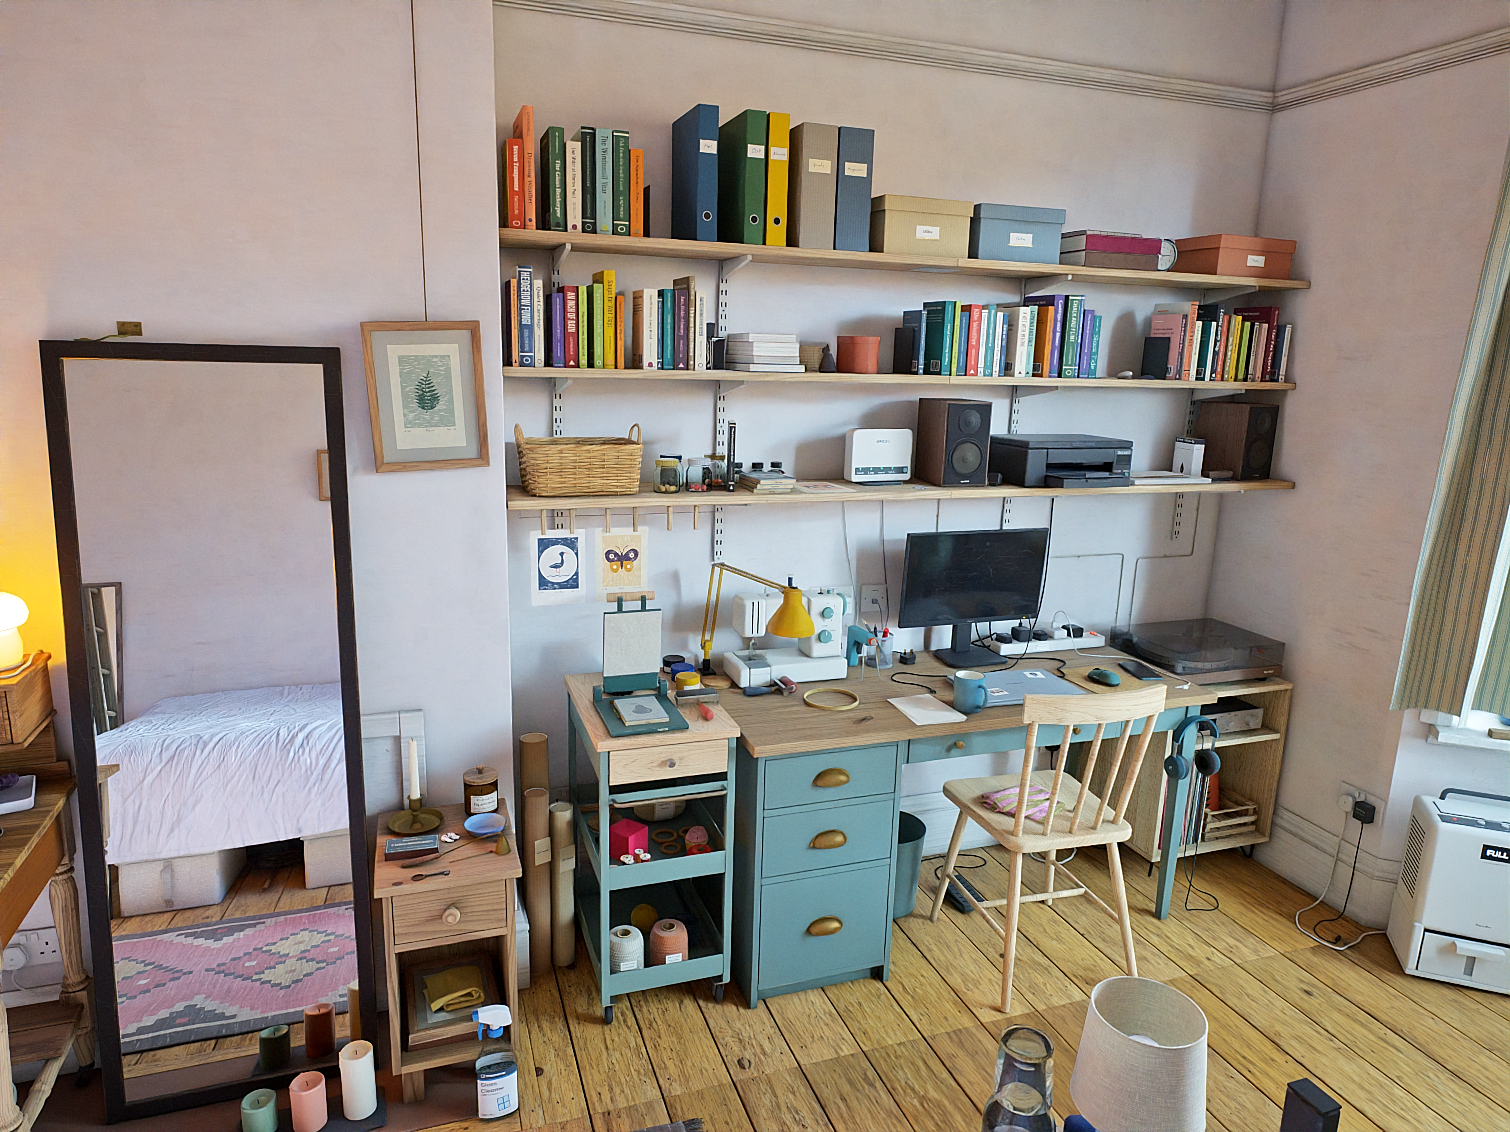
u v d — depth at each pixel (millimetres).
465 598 2337
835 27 2627
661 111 2547
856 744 2428
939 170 2839
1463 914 2647
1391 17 2787
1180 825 2914
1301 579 3156
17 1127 1776
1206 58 3057
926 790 3295
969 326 2720
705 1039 2409
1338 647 3041
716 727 2357
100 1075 2238
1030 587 3082
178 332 2025
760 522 2886
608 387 2653
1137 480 2985
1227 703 3242
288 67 1991
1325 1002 2615
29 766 2057
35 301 1933
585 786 2783
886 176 2789
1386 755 2907
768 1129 2136
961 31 2772
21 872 1852
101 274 1959
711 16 2517
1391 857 2935
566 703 2804
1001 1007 2538
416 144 2098
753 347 2515
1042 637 3154
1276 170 3174
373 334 2117
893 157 2784
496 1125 2126
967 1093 2257
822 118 2692
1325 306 3029
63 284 1942
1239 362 3061
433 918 2080
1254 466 3145
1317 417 3073
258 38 1963
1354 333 2941
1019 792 2489
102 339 1966
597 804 2761
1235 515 3396
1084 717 2400
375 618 2278
